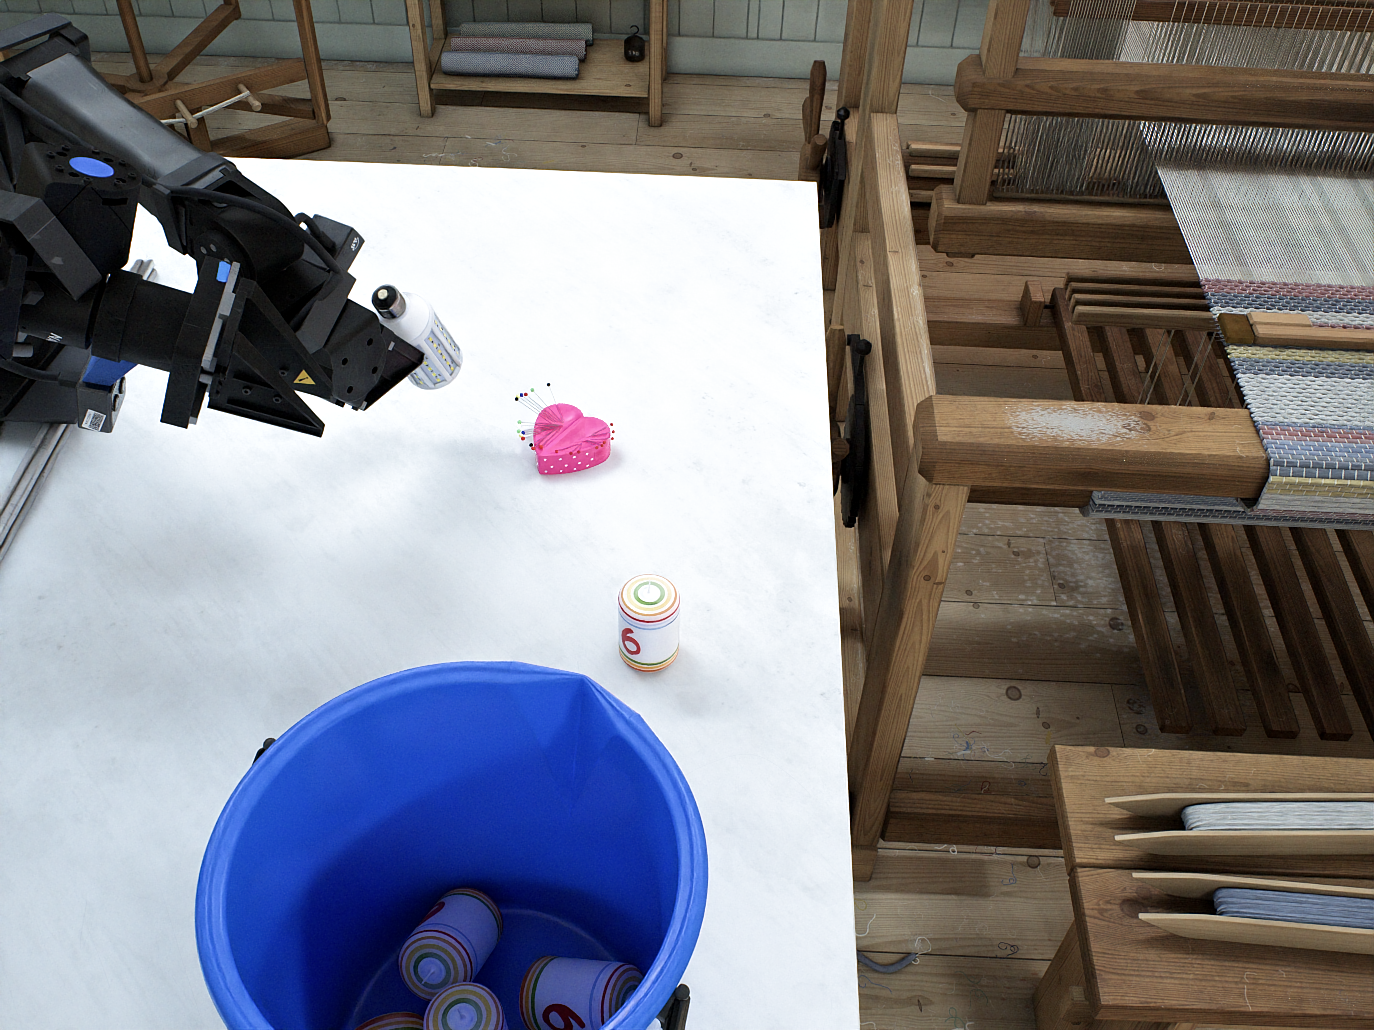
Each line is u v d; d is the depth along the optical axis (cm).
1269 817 133.4
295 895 79.4
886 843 201.9
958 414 135.7
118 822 101.0
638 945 88.3
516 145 341.5
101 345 84.9
